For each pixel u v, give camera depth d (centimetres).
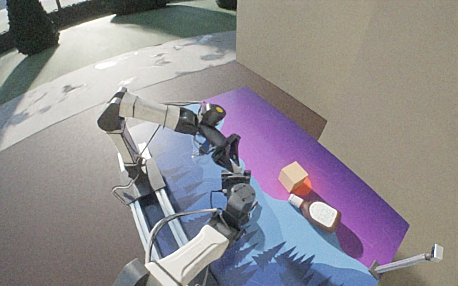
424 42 44.1
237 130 107.7
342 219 70.0
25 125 229.1
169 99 273.1
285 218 71.4
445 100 45.0
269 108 123.9
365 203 74.7
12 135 210.5
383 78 63.9
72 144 202.5
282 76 284.5
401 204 74.3
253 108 123.3
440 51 40.5
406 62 52.9
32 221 125.6
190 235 65.7
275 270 57.2
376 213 70.8
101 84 315.7
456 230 49.3
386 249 58.8
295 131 108.4
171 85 304.1
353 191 79.5
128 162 63.3
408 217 71.9
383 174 79.8
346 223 68.6
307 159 93.4
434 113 50.2
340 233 65.8
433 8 36.1
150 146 97.2
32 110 261.1
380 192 84.4
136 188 72.8
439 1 33.3
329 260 58.6
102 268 111.5
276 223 69.9
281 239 65.3
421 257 35.1
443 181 52.8
